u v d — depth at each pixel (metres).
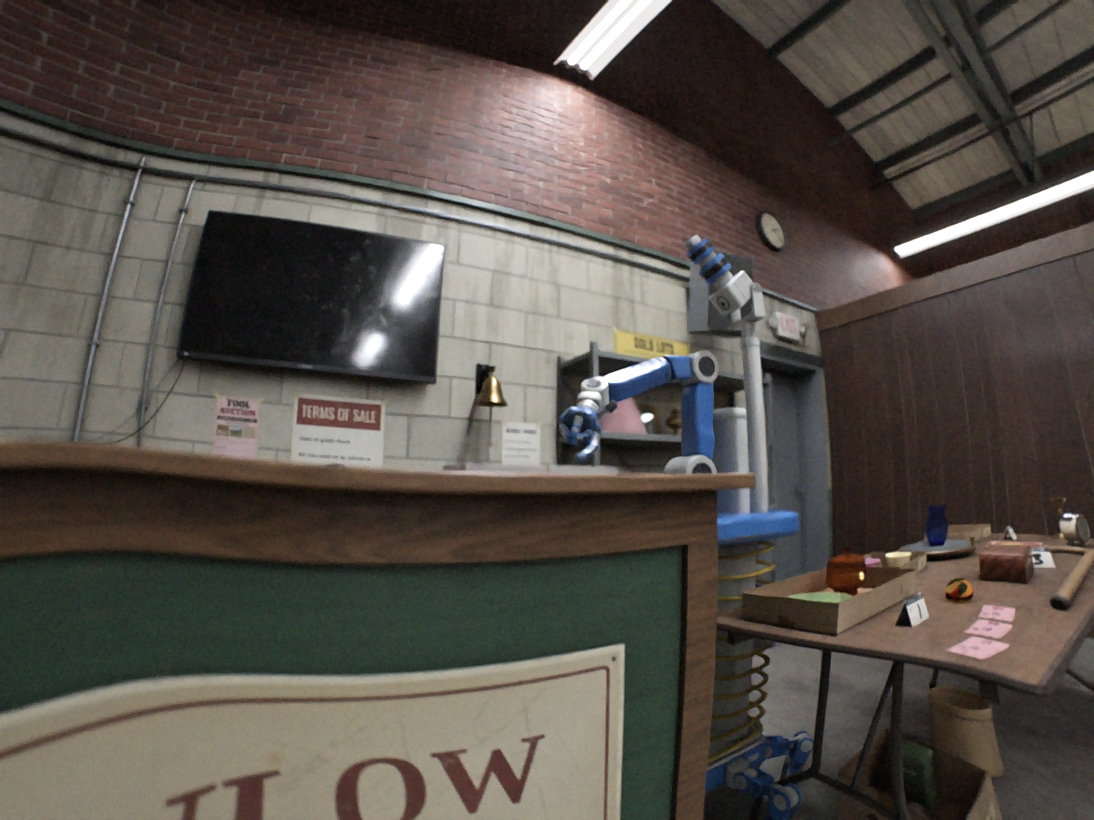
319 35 2.314
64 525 0.364
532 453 2.609
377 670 0.514
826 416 4.074
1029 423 2.523
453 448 2.403
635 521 0.718
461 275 2.573
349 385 2.198
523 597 0.625
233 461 0.426
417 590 0.560
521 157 2.894
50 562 0.362
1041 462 2.442
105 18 1.781
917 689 1.784
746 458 1.419
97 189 1.664
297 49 2.236
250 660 0.440
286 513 0.490
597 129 3.265
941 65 4.546
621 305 3.077
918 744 1.187
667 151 3.608
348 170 2.331
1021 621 0.749
